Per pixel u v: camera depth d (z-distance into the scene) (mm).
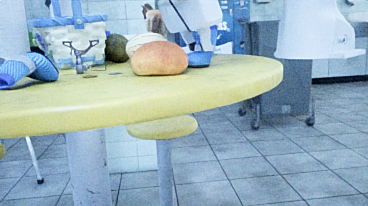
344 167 1966
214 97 429
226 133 2720
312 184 1774
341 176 1851
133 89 435
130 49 717
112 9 1835
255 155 2220
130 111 372
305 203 1587
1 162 2297
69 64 739
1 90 476
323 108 3391
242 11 4109
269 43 2614
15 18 830
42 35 722
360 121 2879
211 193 1729
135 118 375
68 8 1181
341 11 5045
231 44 4174
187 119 1457
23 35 856
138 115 376
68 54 730
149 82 490
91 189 787
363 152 2181
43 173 2080
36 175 1938
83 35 731
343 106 3435
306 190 1712
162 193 1478
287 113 2756
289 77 2690
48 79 539
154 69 545
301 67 2675
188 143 2519
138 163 2031
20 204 1702
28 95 425
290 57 737
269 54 2639
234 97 456
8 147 2610
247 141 2503
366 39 4706
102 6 1826
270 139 2524
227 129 2828
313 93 4168
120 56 822
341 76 4829
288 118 3081
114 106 364
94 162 779
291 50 737
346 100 3700
